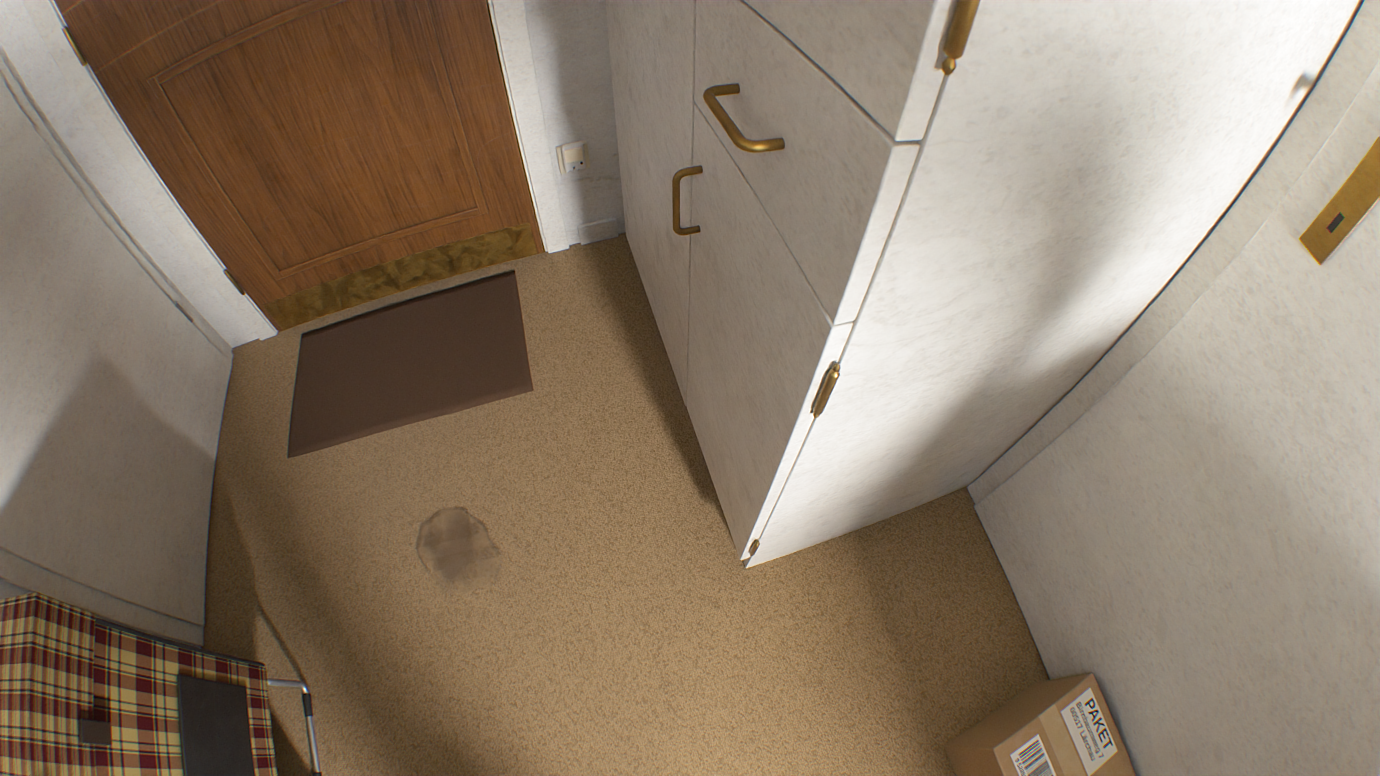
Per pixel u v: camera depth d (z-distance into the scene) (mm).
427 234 1329
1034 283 433
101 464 740
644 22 665
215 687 644
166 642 575
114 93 652
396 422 1238
